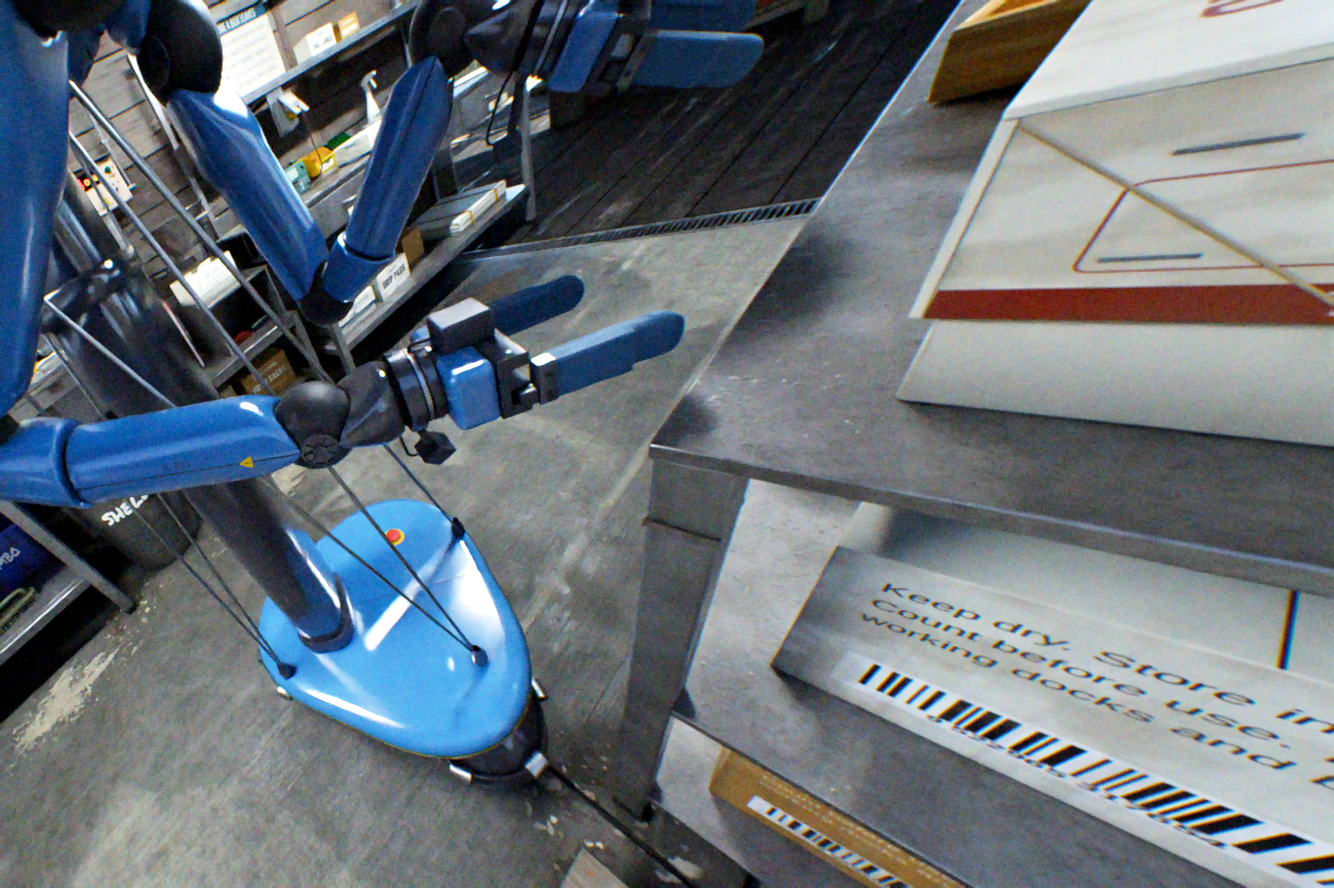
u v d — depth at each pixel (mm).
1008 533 247
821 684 356
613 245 1898
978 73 305
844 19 2527
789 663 367
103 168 1649
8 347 274
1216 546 124
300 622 773
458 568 830
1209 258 120
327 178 1800
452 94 414
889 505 172
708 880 589
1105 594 216
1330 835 200
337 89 2285
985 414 172
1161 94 112
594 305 1646
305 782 910
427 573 854
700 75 312
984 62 301
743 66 302
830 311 239
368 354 2242
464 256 2613
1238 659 188
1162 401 142
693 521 244
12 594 1449
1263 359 126
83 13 189
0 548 1556
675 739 598
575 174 2729
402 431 310
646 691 399
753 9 324
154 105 1757
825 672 346
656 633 333
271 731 1025
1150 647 205
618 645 829
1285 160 107
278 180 550
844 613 304
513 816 725
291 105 1774
